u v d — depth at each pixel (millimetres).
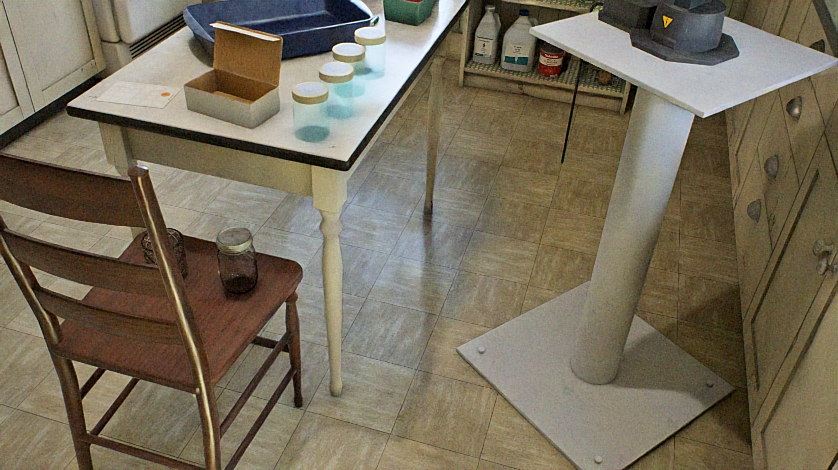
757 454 1682
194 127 1500
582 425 1881
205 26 1880
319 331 2125
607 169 2917
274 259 1664
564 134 3130
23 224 2462
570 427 1874
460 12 2119
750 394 1843
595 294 1844
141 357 1412
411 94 3366
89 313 1293
